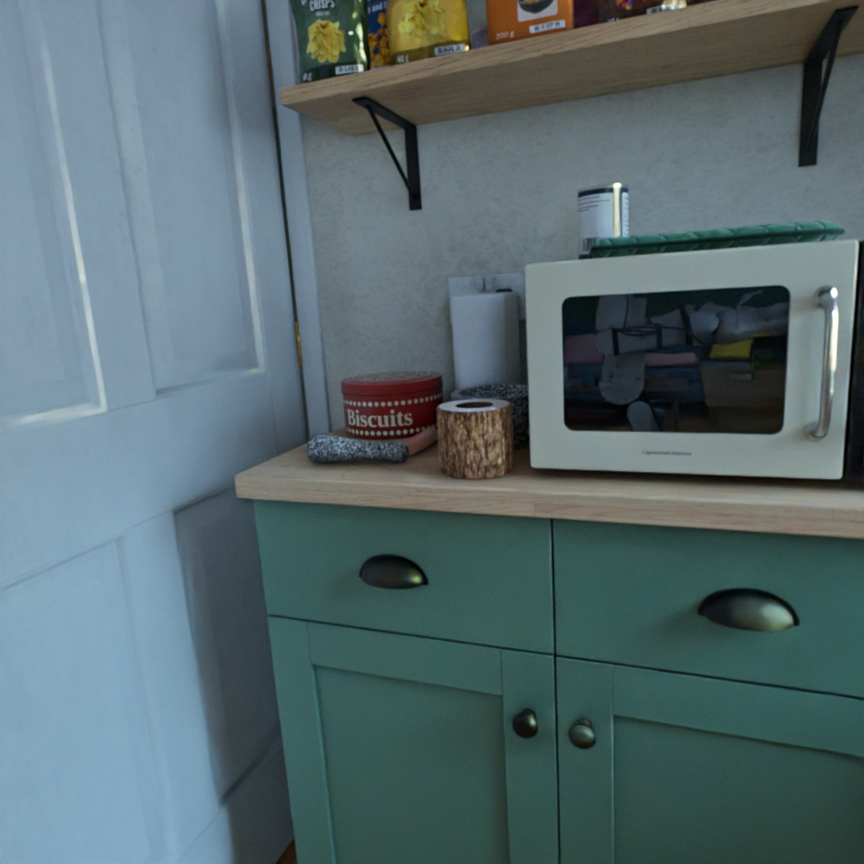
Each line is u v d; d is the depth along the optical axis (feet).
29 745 2.734
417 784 3.151
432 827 3.175
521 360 3.920
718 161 3.334
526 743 2.853
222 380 3.779
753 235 2.480
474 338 3.476
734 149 3.297
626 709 2.651
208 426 3.663
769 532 2.248
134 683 3.267
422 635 2.925
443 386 4.135
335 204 4.128
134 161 3.179
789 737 2.442
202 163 3.587
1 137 2.565
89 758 3.007
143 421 3.236
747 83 3.218
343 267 4.202
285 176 4.172
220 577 3.803
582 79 3.162
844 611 2.278
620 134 3.467
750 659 2.430
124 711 3.185
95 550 3.041
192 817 3.621
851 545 2.225
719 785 2.607
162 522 3.367
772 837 2.576
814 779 2.468
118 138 3.105
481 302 3.423
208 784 3.734
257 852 4.170
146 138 3.226
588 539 2.552
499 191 3.752
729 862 2.664
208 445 3.667
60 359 2.824
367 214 4.066
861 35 2.798
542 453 2.628
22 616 2.692
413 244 4.003
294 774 3.392
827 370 2.077
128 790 3.220
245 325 3.966
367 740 3.202
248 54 3.902
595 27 2.708
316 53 3.219
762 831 2.585
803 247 2.157
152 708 3.346
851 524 2.149
